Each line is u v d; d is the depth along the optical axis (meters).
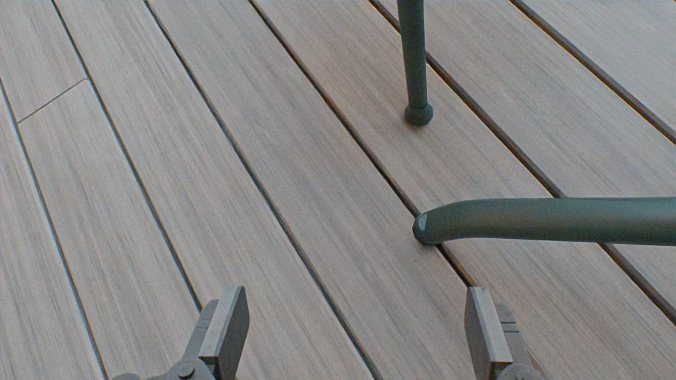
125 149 0.750
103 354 0.615
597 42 0.617
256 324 0.585
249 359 0.572
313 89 0.691
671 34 0.599
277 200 0.639
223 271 0.619
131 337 0.615
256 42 0.744
